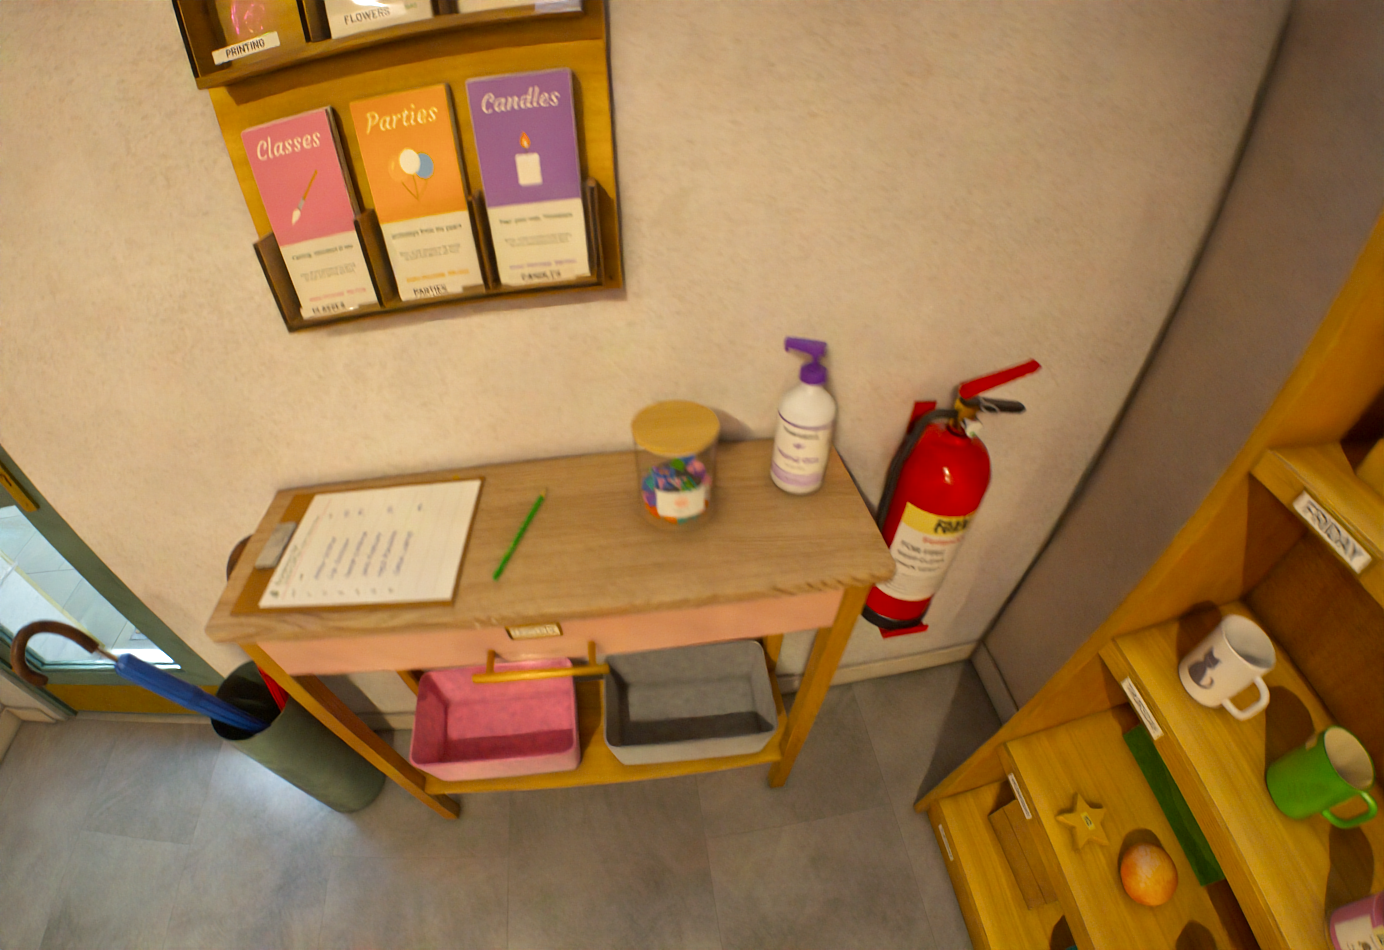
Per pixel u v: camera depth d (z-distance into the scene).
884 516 0.793
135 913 0.864
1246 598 0.609
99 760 1.137
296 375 0.616
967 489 0.695
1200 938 0.535
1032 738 0.823
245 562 0.625
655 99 0.470
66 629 0.607
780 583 0.599
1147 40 0.421
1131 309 0.696
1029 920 0.847
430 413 0.693
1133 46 0.428
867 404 0.779
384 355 0.623
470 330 0.621
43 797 1.018
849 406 0.778
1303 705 0.477
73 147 0.357
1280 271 0.507
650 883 1.058
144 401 0.588
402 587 0.593
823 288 0.642
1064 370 0.771
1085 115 0.492
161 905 0.894
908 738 1.288
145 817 1.046
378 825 1.123
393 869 1.050
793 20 0.424
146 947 0.814
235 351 0.574
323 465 0.721
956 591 1.190
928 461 0.707
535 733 1.103
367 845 1.085
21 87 0.294
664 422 0.606
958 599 1.218
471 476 0.745
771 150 0.518
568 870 1.076
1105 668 0.667
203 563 0.820
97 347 0.518
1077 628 1.026
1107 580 0.934
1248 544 0.490
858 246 0.606
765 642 1.140
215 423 0.638
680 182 0.534
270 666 0.622
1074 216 0.587
